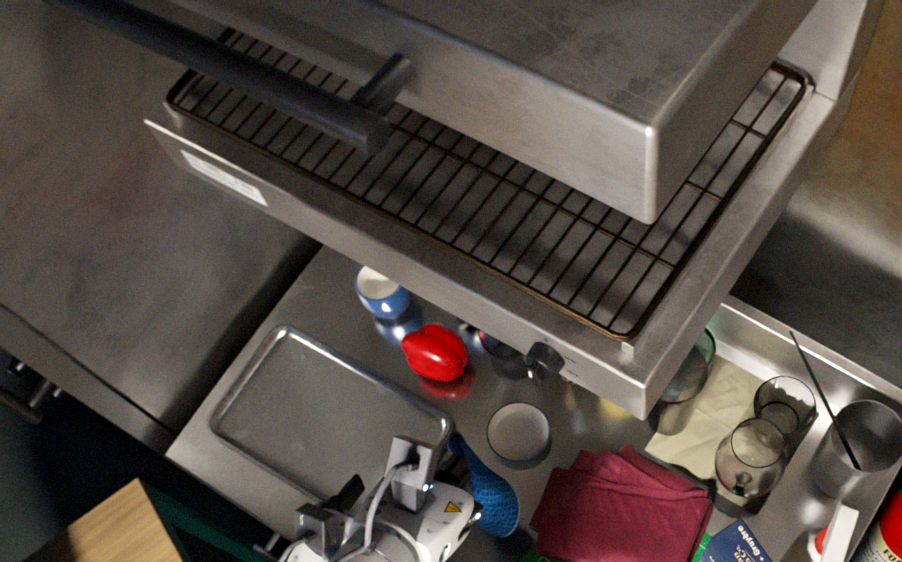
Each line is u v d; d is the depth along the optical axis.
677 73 0.411
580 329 0.717
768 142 0.736
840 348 1.279
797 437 1.201
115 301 0.980
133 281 0.990
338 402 1.205
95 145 0.829
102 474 2.013
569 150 0.454
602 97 0.407
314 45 0.487
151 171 0.920
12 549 1.966
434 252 0.732
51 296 0.886
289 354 1.221
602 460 1.172
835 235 1.050
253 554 1.549
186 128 0.764
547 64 0.412
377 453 1.188
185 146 0.770
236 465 1.183
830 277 1.134
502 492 1.023
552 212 0.742
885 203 0.948
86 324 0.956
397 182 0.721
